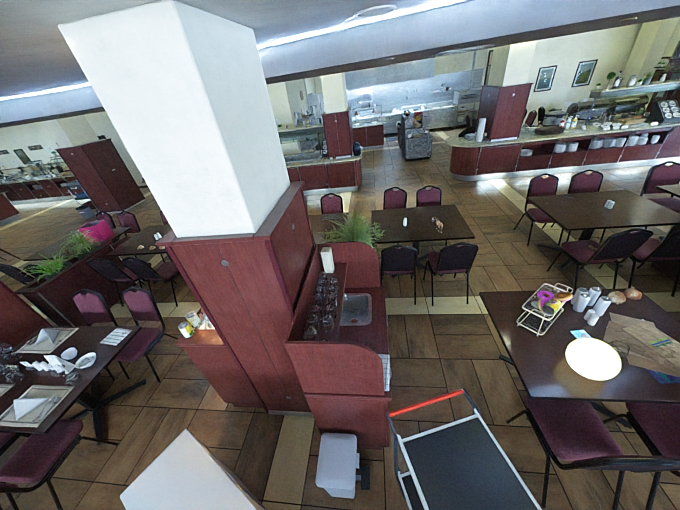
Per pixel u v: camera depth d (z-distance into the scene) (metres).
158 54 0.902
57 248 4.431
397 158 8.842
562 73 8.115
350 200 6.390
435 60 10.642
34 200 10.307
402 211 3.877
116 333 2.529
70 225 7.585
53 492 1.910
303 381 1.571
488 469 1.293
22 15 0.770
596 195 3.513
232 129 1.131
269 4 1.029
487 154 5.926
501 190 5.741
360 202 6.211
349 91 11.574
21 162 9.983
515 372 2.464
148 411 2.622
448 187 6.258
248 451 2.214
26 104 2.720
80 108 2.738
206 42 0.978
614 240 2.617
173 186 1.195
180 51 0.891
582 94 8.367
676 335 1.790
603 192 3.555
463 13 1.474
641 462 1.166
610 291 2.169
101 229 4.404
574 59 7.896
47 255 4.248
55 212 8.890
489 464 1.309
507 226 4.532
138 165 1.152
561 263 3.600
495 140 5.769
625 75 7.725
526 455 1.952
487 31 1.482
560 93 8.410
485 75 10.557
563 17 1.367
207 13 0.992
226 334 1.800
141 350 2.703
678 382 1.552
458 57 10.512
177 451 1.486
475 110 10.964
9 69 1.428
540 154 5.855
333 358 1.397
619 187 5.154
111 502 2.048
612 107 5.775
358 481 1.955
